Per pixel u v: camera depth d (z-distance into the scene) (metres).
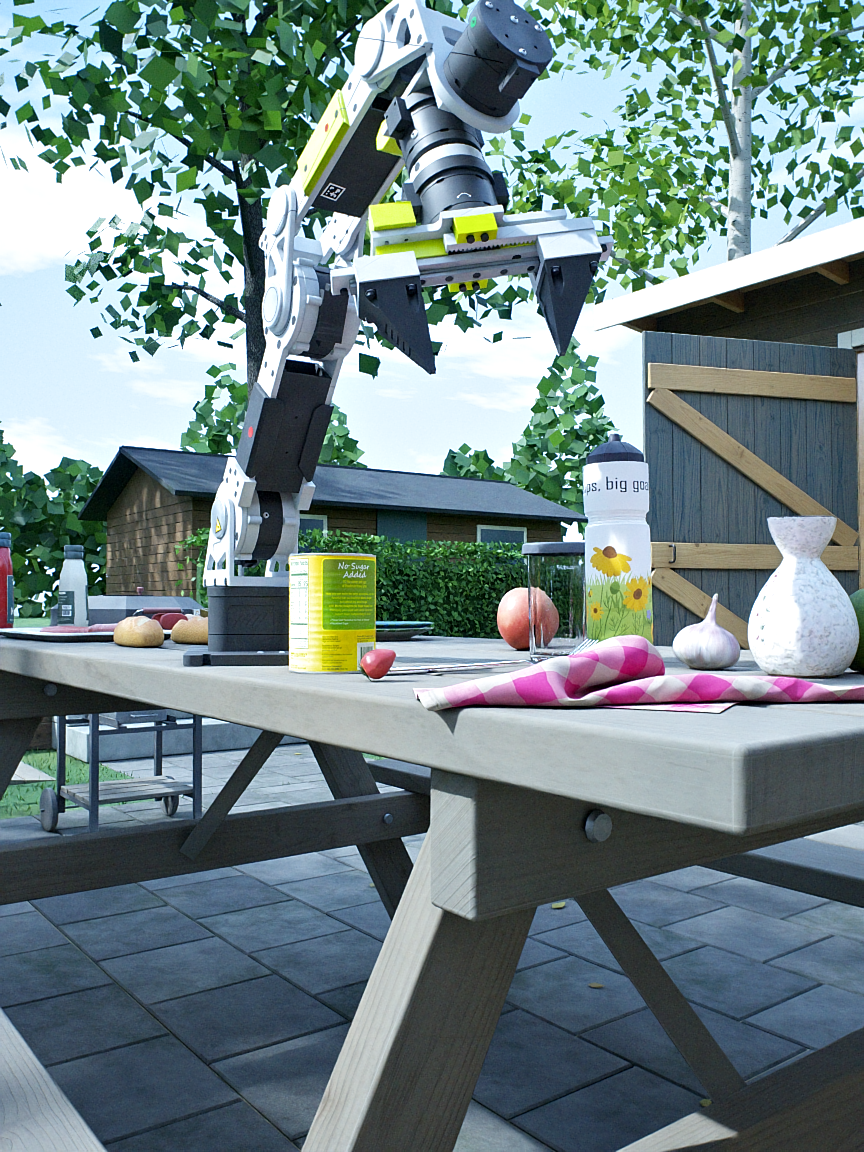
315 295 0.866
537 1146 1.426
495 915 0.580
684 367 4.247
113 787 3.394
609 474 0.905
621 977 2.083
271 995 1.981
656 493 4.221
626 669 0.587
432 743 0.574
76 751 4.989
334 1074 0.610
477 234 0.663
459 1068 0.619
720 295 4.905
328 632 0.816
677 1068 1.668
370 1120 0.578
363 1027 0.612
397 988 0.608
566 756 0.486
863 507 4.547
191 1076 1.634
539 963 2.168
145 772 4.616
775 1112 0.753
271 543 0.991
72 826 3.481
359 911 2.532
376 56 0.727
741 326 5.038
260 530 0.977
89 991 1.993
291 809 1.884
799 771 0.428
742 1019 1.874
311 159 0.831
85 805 3.194
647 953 0.904
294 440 0.949
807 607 0.760
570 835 0.618
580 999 1.966
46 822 3.382
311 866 2.972
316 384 0.924
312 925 2.424
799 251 4.407
